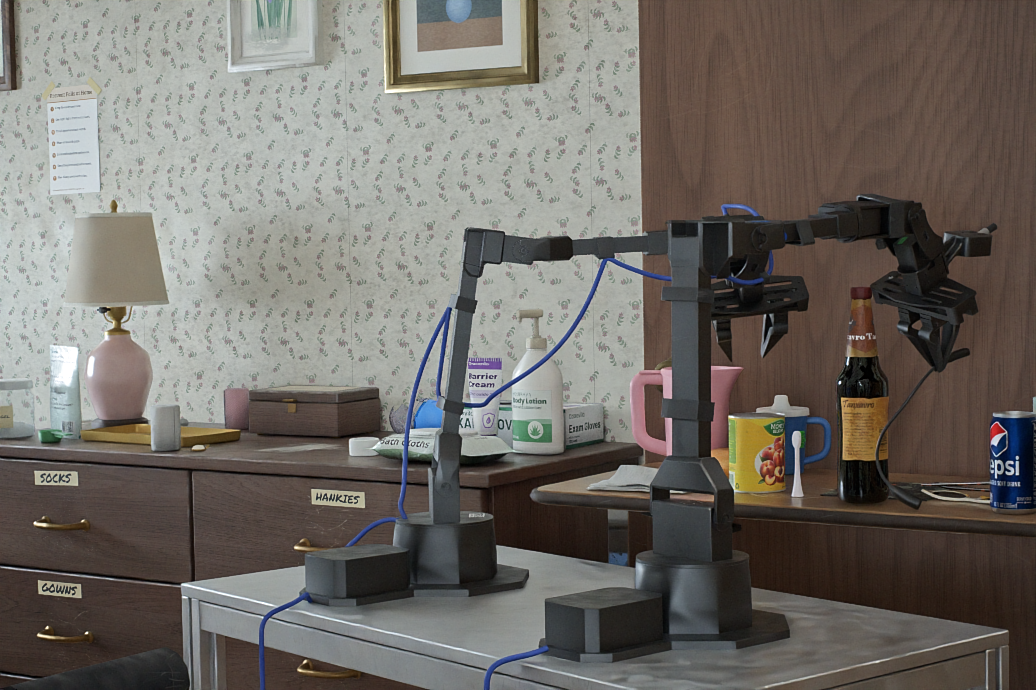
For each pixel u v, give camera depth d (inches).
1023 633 113.30
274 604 93.84
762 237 84.99
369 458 125.37
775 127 117.86
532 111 135.17
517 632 86.12
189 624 99.82
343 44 143.70
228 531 127.90
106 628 134.41
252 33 147.96
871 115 115.36
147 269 146.88
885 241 95.26
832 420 117.39
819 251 117.15
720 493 83.79
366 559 93.95
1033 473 95.41
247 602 95.44
